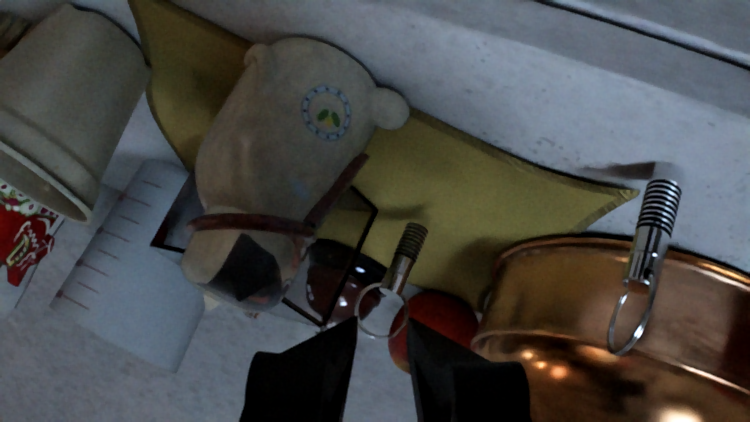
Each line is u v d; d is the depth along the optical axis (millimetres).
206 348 579
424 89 257
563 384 281
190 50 302
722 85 200
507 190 298
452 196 329
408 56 242
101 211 644
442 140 282
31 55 288
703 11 213
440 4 221
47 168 276
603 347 274
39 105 279
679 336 266
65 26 298
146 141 456
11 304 484
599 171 256
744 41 207
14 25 346
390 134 297
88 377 575
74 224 640
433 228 377
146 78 332
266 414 157
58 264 624
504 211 319
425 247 409
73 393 570
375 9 225
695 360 261
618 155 241
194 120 378
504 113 249
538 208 300
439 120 272
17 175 342
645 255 217
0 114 269
